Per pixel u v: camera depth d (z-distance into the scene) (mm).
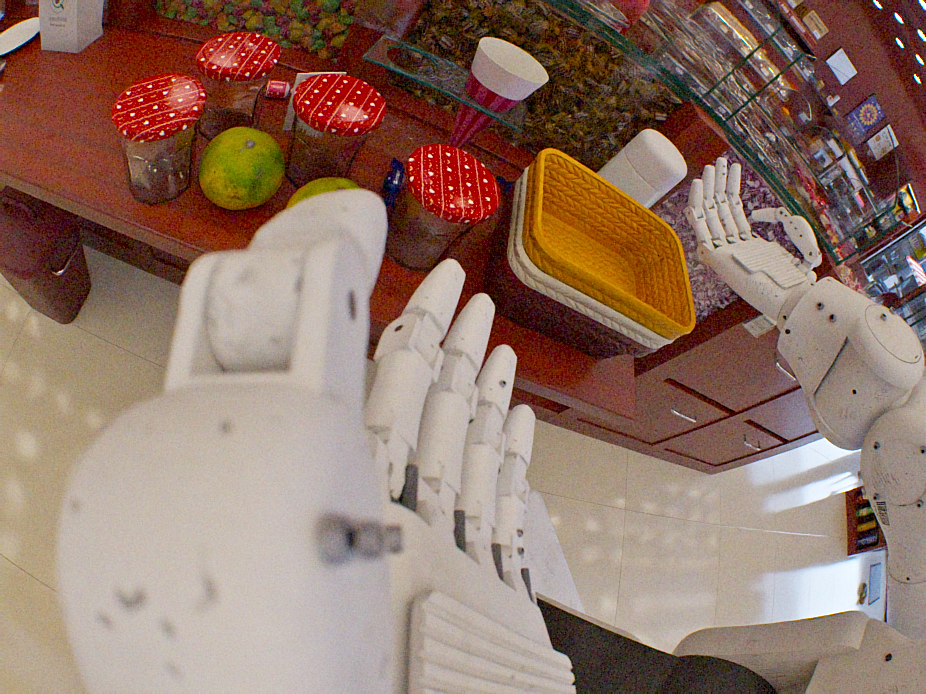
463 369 135
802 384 275
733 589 1430
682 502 1461
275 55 311
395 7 373
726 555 1480
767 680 236
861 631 175
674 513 1420
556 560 715
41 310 678
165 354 866
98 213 280
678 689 267
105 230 777
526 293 377
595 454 1349
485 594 81
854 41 2282
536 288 369
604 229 471
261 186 322
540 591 676
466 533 99
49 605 479
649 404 1119
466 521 103
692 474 1547
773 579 1597
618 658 342
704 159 479
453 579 73
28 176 238
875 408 205
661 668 309
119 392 775
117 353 801
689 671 282
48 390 669
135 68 339
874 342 195
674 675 290
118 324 823
